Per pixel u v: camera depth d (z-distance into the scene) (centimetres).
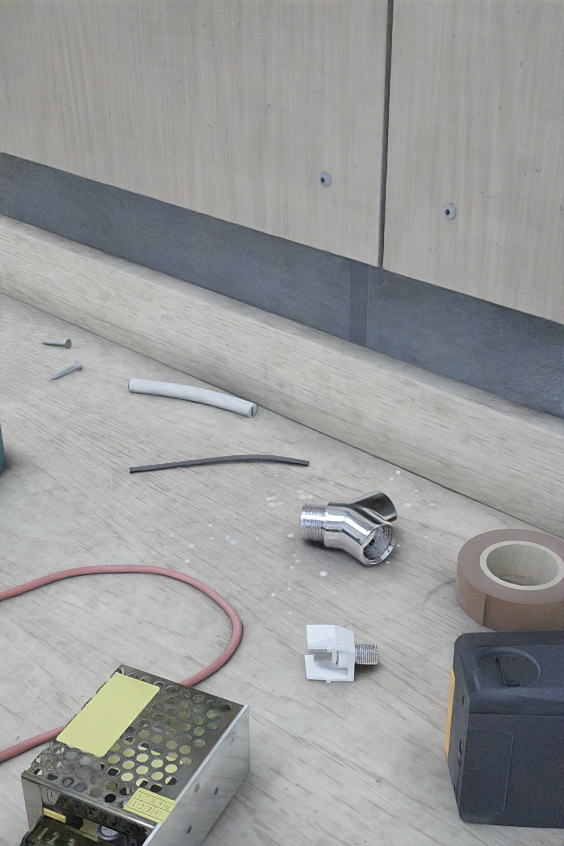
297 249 67.8
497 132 50.4
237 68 60.1
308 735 46.7
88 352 80.2
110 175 71.1
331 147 57.5
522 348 58.8
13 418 71.4
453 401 60.9
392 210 56.2
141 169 68.7
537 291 52.0
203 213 66.3
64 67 70.4
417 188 54.7
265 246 69.7
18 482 64.6
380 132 55.0
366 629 52.8
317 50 55.9
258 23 57.9
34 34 71.3
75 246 82.2
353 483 64.3
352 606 54.3
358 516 56.8
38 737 46.2
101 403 73.2
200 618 53.6
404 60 52.5
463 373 62.2
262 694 48.9
